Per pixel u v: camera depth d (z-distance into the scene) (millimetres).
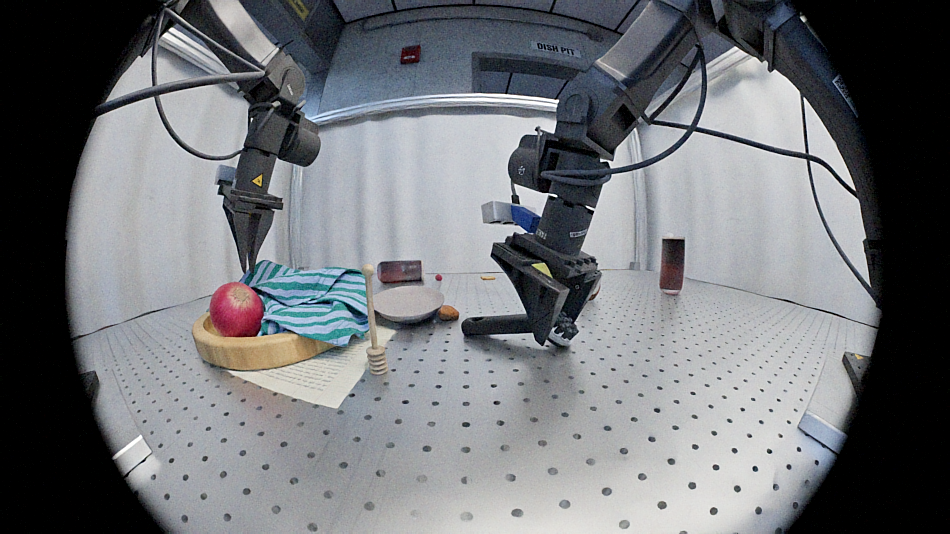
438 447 120
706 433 78
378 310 353
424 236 908
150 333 109
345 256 900
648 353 214
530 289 253
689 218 628
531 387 188
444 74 1138
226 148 408
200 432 55
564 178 213
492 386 198
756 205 318
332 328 226
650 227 870
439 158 872
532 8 1049
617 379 180
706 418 91
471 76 1145
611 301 446
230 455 57
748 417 65
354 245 905
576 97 179
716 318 261
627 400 146
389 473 94
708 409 98
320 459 90
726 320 241
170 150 189
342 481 79
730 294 372
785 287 229
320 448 99
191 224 320
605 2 803
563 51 1123
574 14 1029
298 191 817
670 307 361
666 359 192
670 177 701
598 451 103
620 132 195
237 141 452
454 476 97
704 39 654
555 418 144
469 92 1158
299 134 236
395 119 842
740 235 399
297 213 826
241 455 64
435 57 1119
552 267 311
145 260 161
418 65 1123
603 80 156
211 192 391
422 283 703
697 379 140
